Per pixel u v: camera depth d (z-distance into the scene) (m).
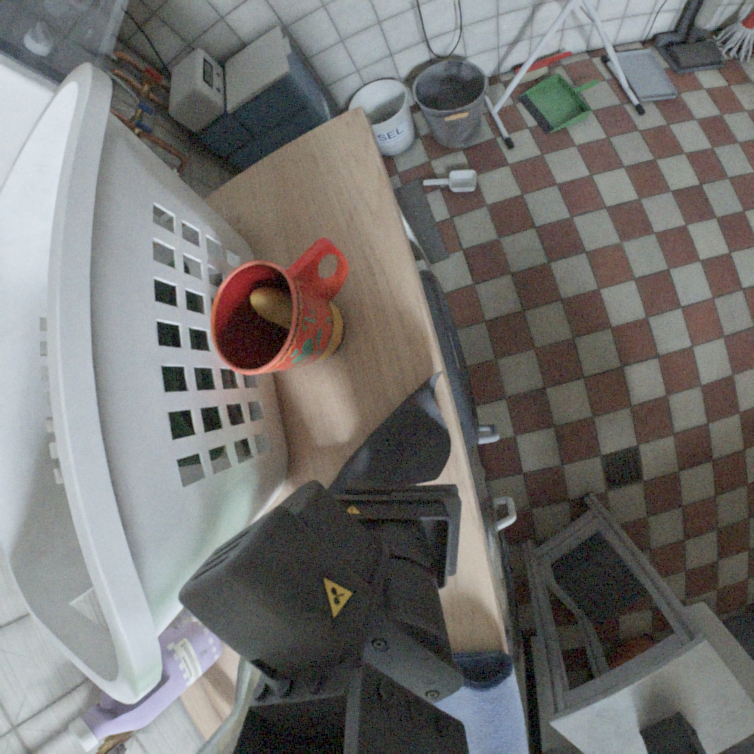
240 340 0.272
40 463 0.263
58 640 0.149
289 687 0.077
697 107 0.800
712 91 0.764
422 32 0.846
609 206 0.965
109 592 0.100
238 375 0.281
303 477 0.339
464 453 0.290
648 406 0.929
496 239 1.111
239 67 0.748
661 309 0.911
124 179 0.169
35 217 0.250
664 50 0.809
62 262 0.112
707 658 0.294
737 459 0.798
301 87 0.767
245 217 0.371
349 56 0.903
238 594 0.078
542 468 1.055
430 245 1.188
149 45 0.625
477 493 0.407
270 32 0.713
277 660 0.083
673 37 0.753
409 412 0.279
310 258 0.213
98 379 0.139
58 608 0.185
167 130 0.755
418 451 0.291
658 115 0.866
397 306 0.304
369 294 0.313
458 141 1.102
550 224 1.041
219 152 0.896
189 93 0.663
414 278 0.299
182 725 0.369
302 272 0.219
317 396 0.333
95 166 0.130
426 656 0.102
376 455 0.301
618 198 0.950
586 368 1.007
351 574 0.104
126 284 0.168
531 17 0.795
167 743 0.326
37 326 0.286
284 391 0.347
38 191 0.224
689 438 0.871
